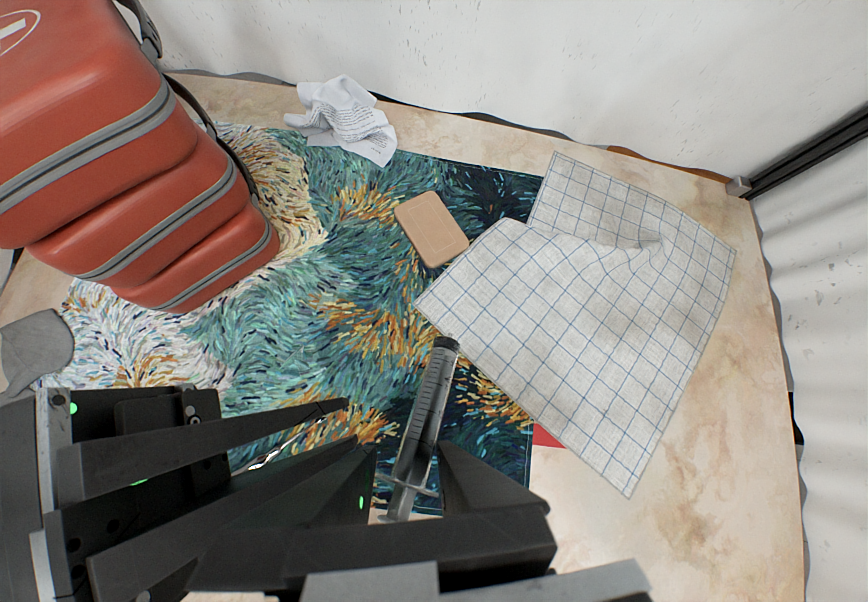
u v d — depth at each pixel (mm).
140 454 79
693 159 462
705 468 338
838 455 318
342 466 94
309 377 317
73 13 132
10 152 114
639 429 341
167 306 277
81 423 83
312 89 382
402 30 339
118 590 64
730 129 396
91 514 69
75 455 69
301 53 389
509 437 323
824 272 358
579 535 302
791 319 400
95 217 176
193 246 261
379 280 358
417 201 379
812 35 257
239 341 319
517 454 319
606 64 345
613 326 375
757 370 384
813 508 325
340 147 408
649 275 405
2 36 120
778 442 358
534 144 451
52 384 280
